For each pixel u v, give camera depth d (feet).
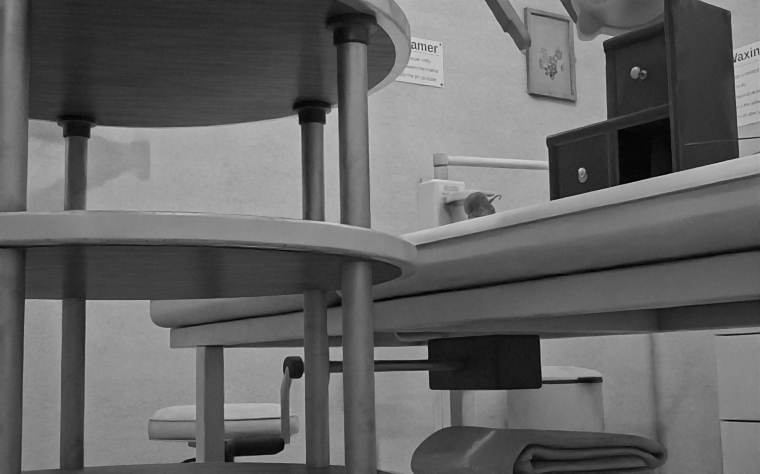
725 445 9.077
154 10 2.973
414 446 9.944
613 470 4.734
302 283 3.644
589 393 9.684
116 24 3.083
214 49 3.340
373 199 10.048
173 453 8.662
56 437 8.171
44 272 3.073
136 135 8.838
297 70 3.591
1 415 2.456
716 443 10.996
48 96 3.847
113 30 3.136
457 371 5.227
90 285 3.532
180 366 8.790
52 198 8.389
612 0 3.934
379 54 3.432
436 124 10.573
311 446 3.856
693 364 11.312
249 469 3.818
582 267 3.254
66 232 2.438
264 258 2.839
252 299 5.178
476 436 4.781
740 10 11.009
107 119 4.208
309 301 3.927
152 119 4.225
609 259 3.128
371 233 2.873
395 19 3.140
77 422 4.007
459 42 10.870
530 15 11.385
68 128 4.142
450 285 3.845
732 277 2.800
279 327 5.113
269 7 2.970
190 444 7.868
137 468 3.971
